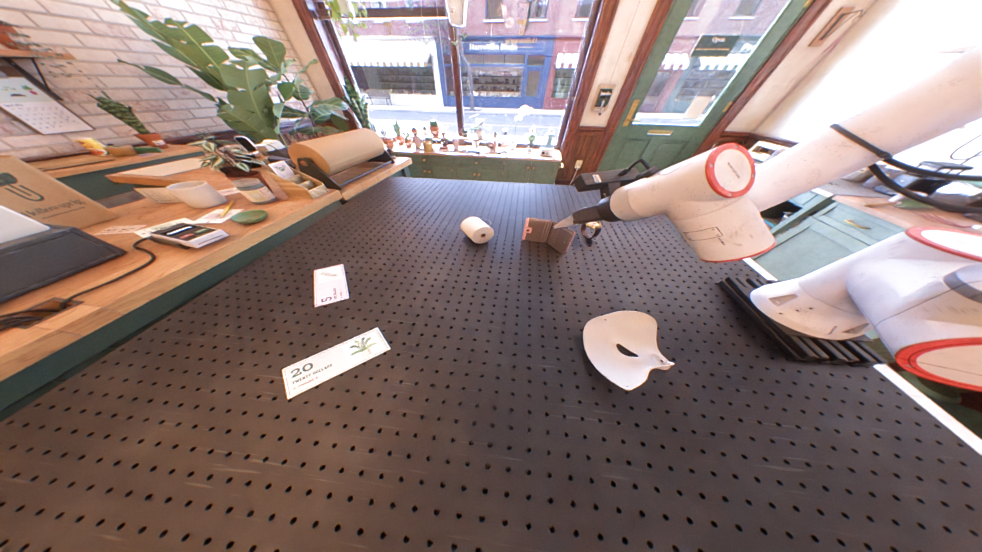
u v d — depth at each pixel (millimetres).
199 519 236
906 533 236
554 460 277
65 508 241
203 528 231
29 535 226
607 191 398
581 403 328
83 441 285
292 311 451
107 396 326
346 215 780
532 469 271
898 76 1387
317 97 2582
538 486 259
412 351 387
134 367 359
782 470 273
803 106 1866
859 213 1128
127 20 1365
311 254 601
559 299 487
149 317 486
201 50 1427
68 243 464
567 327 431
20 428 295
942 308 226
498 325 432
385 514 241
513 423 307
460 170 2757
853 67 1603
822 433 303
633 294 502
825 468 275
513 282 527
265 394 331
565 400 331
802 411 326
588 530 234
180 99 1620
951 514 247
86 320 402
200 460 272
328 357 376
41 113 1174
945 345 219
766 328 428
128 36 1377
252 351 383
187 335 405
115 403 319
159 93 1526
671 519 241
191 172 1075
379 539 227
